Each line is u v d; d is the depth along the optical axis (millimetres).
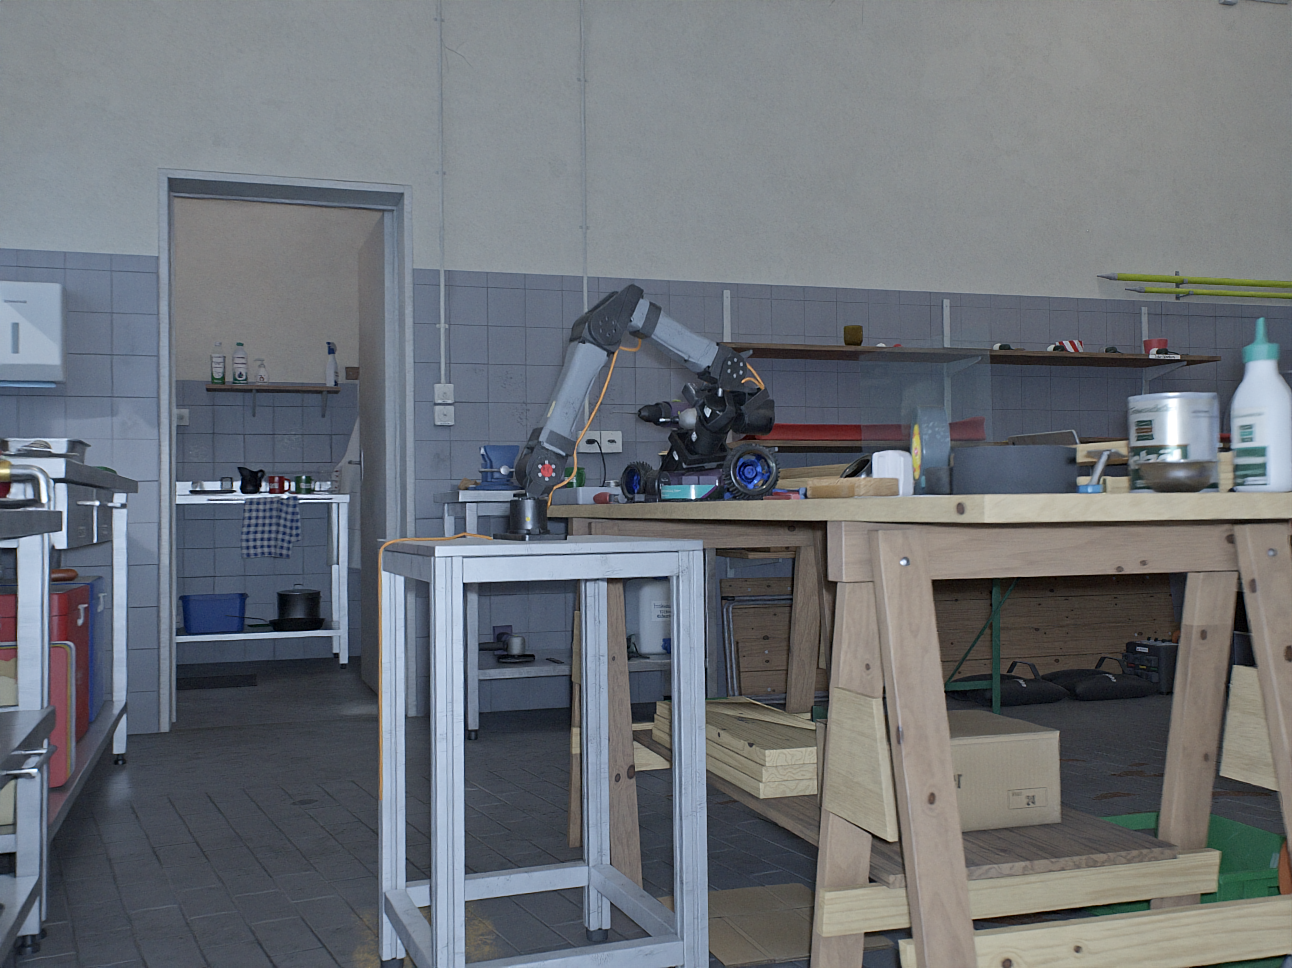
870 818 1526
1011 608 5616
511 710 5022
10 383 4449
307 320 6974
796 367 5430
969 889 1721
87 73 4630
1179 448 1492
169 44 4716
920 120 5650
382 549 2074
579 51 5187
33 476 1710
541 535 2010
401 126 4963
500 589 5021
